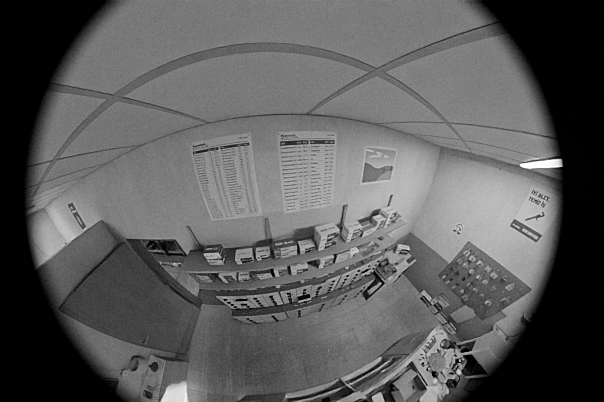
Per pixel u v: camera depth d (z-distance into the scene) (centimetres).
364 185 97.2
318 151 75.9
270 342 110.9
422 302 114.3
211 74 15.5
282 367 73.5
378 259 133.4
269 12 5.1
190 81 14.9
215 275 89.1
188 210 71.1
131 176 46.5
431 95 15.5
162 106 18.8
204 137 56.3
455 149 85.0
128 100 8.3
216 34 6.5
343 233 96.2
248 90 27.5
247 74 19.1
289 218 93.1
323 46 11.5
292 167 76.7
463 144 45.6
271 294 105.8
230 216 81.0
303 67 18.4
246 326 132.6
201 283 79.2
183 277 147.2
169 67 8.3
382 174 97.3
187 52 7.4
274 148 69.4
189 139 53.9
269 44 10.8
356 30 6.9
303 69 19.2
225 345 93.4
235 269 71.3
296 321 146.8
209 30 5.5
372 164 89.9
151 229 67.1
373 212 116.5
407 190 120.4
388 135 81.8
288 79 23.8
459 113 15.0
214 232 83.5
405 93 20.6
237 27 6.4
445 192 113.4
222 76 17.5
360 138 78.1
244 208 80.9
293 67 18.4
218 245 75.4
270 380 53.4
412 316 100.9
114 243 51.5
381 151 86.7
